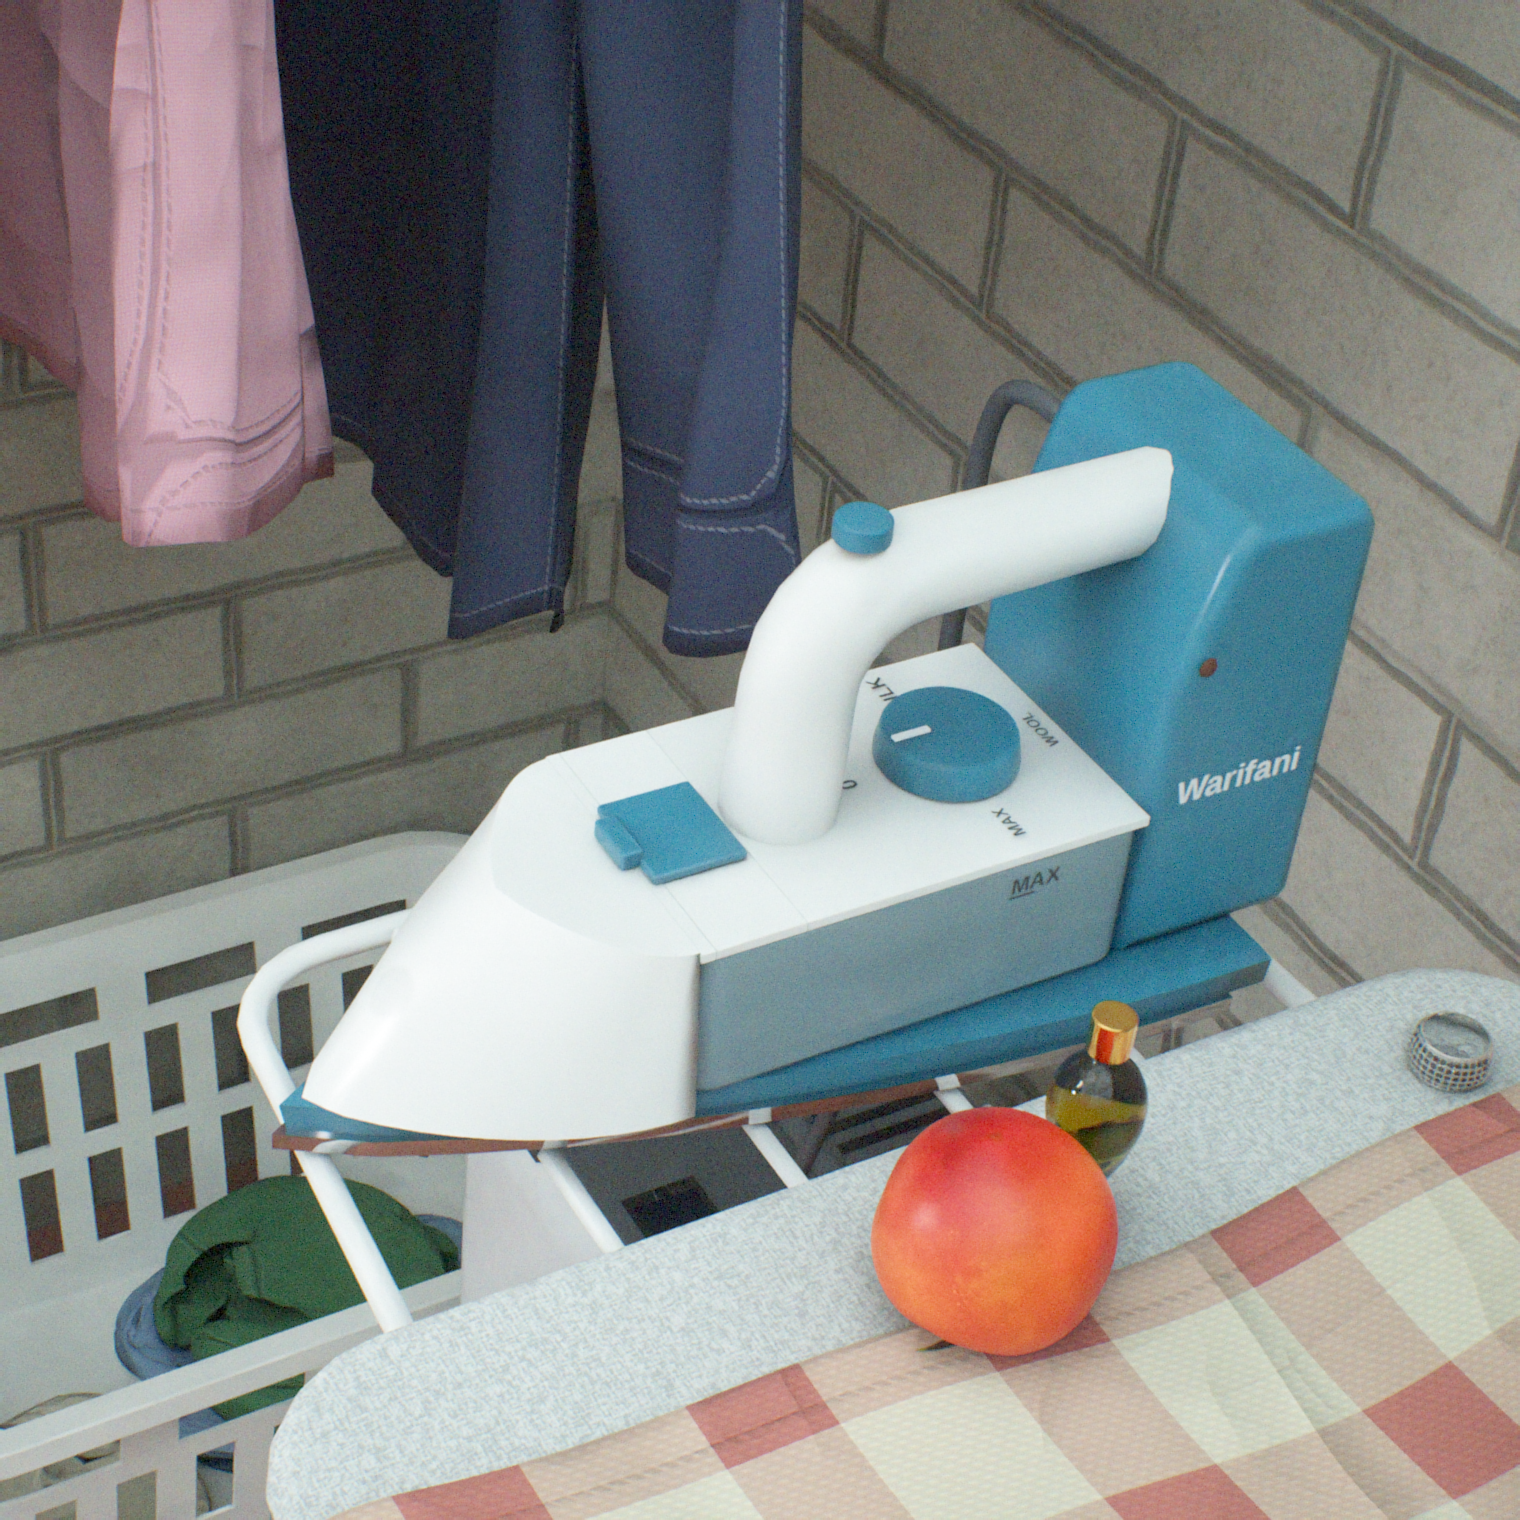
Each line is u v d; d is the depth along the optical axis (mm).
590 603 1799
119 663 1646
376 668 1742
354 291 1134
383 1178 1903
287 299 847
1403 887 1183
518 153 914
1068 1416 662
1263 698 759
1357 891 1210
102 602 1616
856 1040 754
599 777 756
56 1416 1422
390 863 1787
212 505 824
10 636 1599
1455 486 1096
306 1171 732
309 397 913
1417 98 1063
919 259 1390
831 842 743
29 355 1506
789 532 936
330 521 1663
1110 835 758
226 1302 1732
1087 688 774
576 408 1016
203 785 1727
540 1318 674
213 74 775
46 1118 1816
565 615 1794
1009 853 745
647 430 953
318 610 1695
